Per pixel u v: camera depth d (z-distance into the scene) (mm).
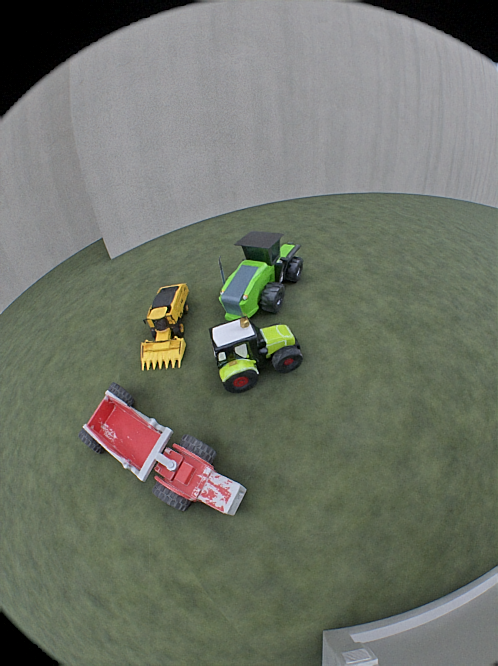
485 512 197
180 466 240
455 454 259
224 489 218
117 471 262
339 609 158
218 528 227
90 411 318
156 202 632
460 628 63
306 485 258
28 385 351
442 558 176
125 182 510
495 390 312
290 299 454
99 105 222
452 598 122
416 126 773
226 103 451
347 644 98
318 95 523
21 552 125
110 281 567
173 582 178
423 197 1206
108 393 285
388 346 378
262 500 249
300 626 147
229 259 563
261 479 264
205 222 763
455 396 314
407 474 254
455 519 204
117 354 390
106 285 556
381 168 970
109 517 220
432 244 652
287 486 258
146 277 549
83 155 338
